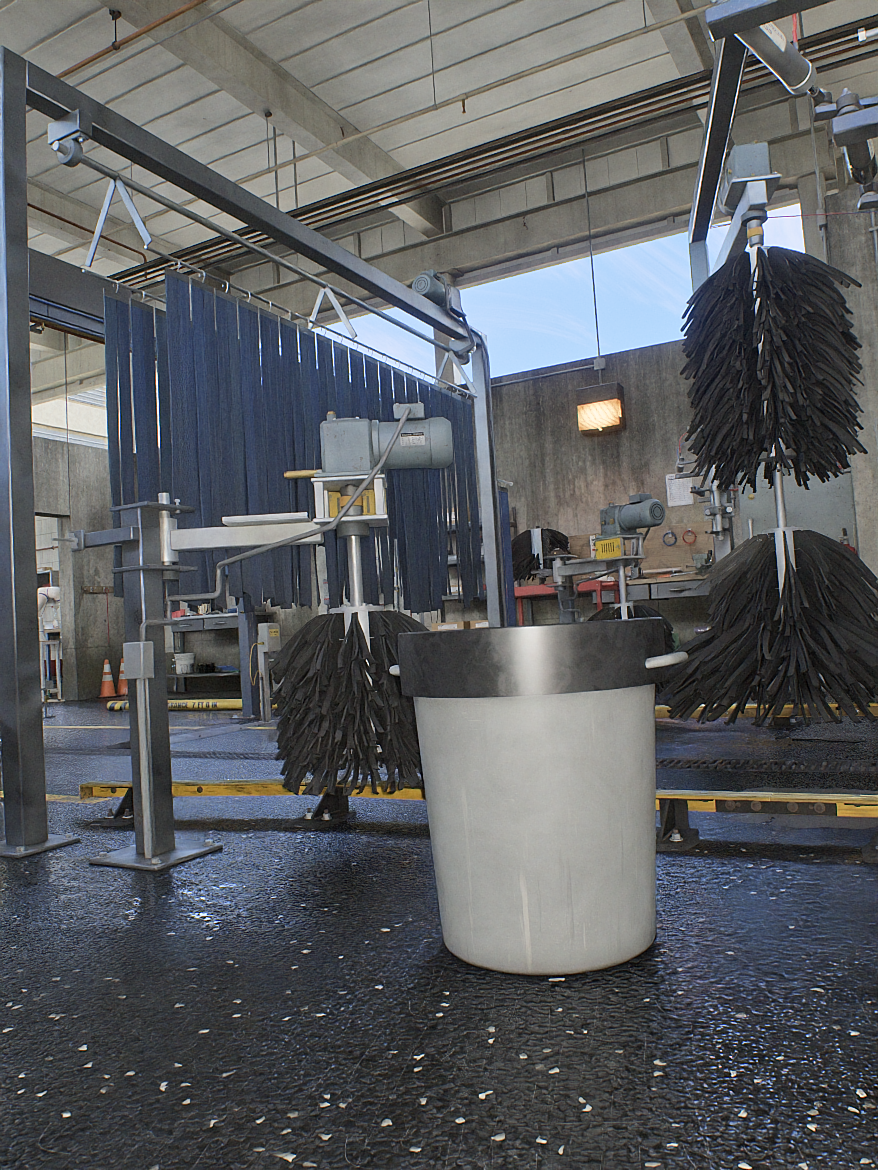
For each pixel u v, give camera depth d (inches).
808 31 271.15
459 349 220.91
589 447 332.89
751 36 53.09
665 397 319.40
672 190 324.05
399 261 380.31
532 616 339.63
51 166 323.01
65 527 414.37
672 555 315.75
